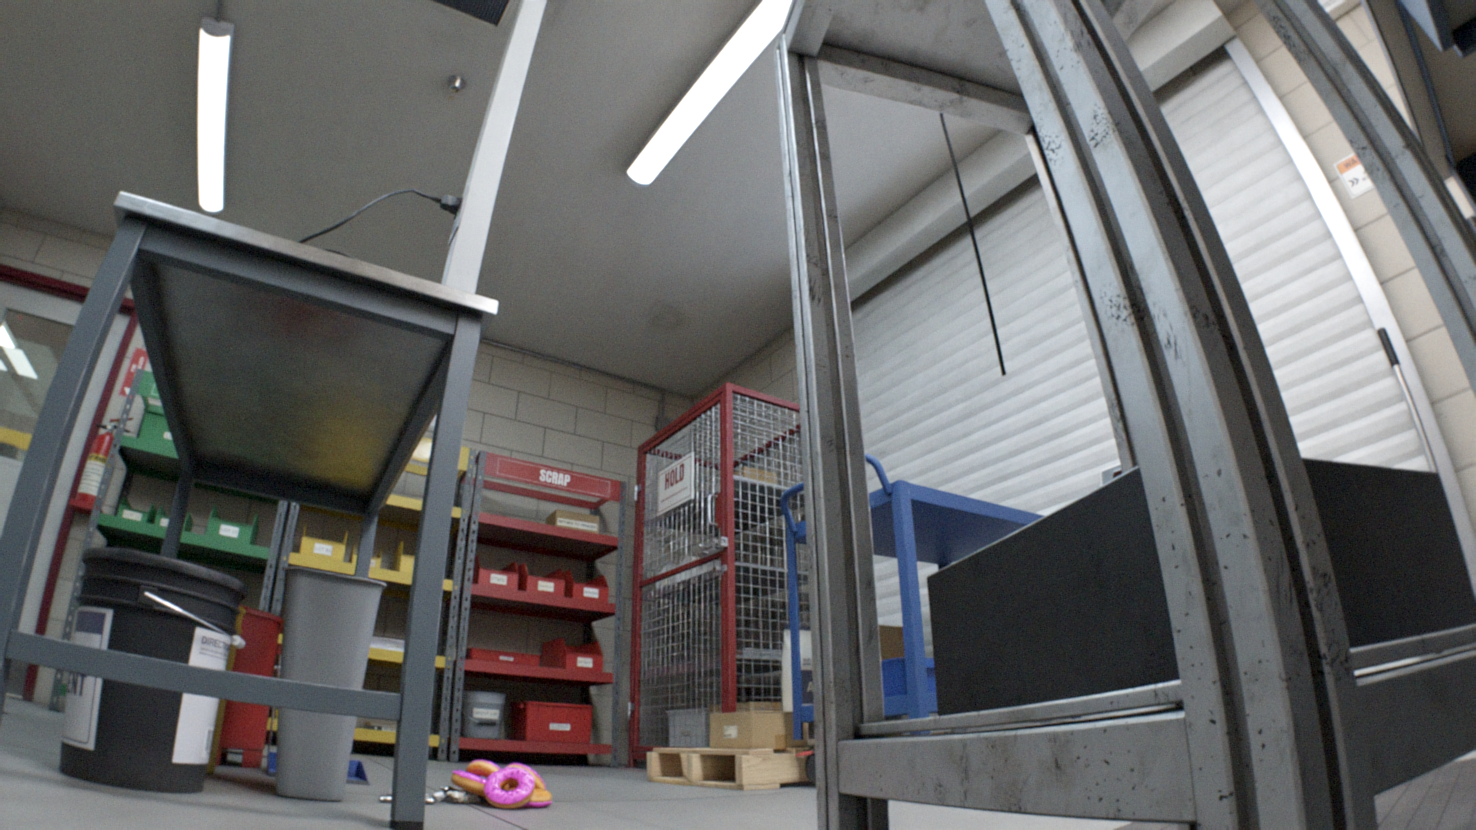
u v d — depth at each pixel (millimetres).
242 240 1030
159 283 1110
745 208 3399
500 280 3881
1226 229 2110
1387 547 292
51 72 2222
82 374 835
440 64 2541
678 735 3467
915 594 1835
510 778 1343
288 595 1175
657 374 4904
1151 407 221
